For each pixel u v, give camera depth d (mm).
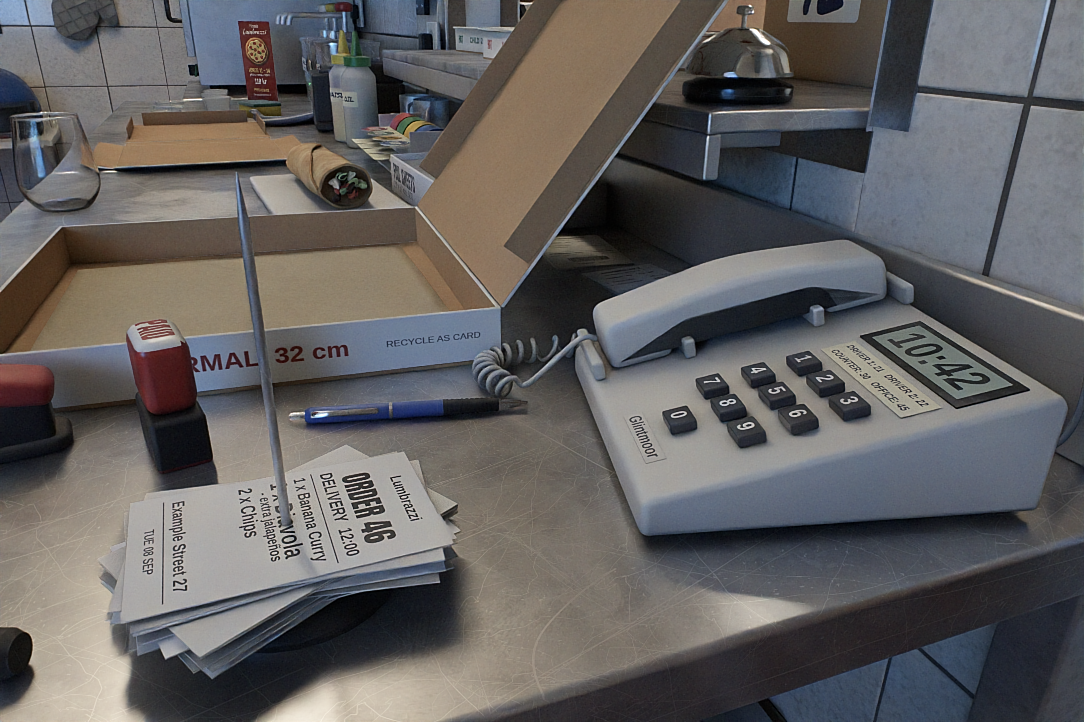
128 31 2839
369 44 1898
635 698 298
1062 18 437
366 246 822
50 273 680
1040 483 377
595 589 335
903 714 629
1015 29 464
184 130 1632
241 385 506
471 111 806
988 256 503
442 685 285
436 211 766
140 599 283
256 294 286
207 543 314
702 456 376
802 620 320
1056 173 453
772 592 334
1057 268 460
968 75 497
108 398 483
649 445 393
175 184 1126
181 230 766
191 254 777
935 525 381
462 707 276
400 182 1053
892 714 641
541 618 318
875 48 754
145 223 754
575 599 329
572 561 352
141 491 399
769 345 465
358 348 521
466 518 381
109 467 419
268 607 286
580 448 445
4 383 410
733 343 477
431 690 283
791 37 878
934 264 510
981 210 502
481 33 1387
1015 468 372
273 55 2416
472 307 615
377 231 826
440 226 732
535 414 483
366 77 1455
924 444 359
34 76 2789
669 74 516
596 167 529
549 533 371
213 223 773
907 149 550
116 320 612
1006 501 379
